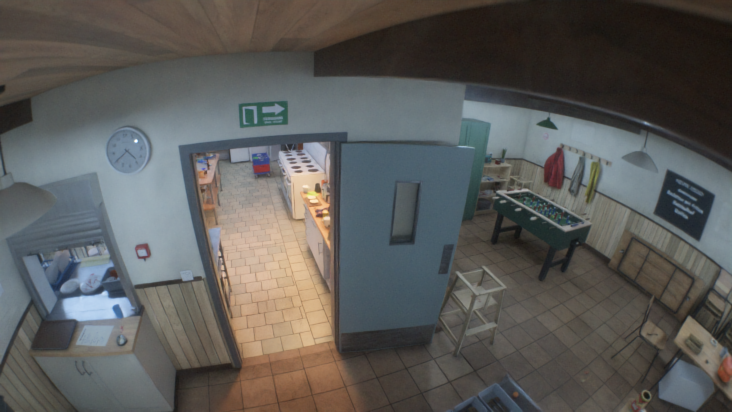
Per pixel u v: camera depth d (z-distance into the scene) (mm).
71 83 1135
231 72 1529
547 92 380
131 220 1667
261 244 4583
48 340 1370
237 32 834
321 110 1829
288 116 1774
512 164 6053
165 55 1136
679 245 3002
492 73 477
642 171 3548
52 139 1211
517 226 4937
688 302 2747
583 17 280
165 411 1927
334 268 2489
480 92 2161
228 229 4959
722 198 2141
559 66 347
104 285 1987
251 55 1524
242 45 1181
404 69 754
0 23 119
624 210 3988
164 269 1903
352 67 1101
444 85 2034
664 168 3138
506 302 3555
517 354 2797
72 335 1516
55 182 1307
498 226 4693
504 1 396
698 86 160
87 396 1591
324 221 3270
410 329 2816
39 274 1569
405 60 741
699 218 2597
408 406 2320
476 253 4601
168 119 1508
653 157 3301
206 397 2228
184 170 1671
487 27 456
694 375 1619
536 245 4888
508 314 3356
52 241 1405
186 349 2275
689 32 141
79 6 239
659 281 3319
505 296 3662
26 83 577
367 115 1951
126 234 1689
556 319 3234
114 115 1356
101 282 1956
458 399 2368
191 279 2008
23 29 186
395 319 2716
